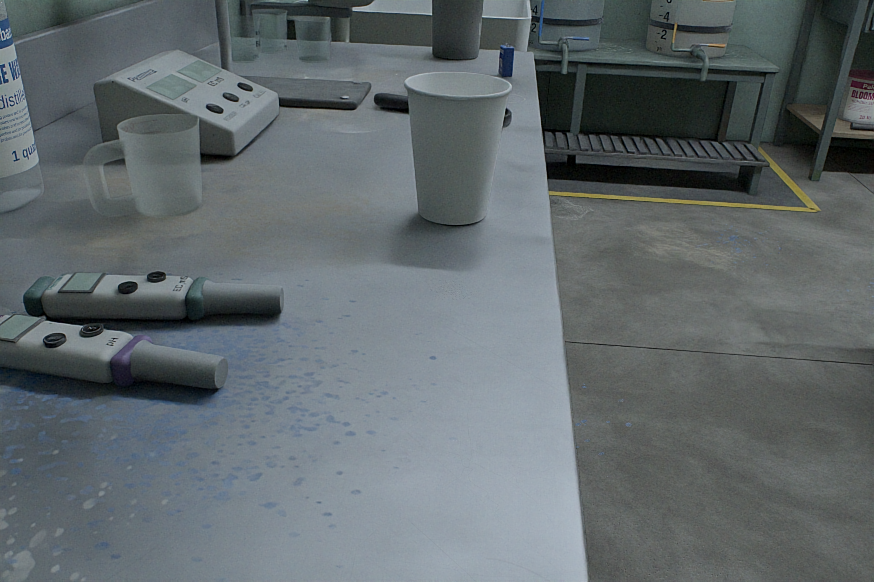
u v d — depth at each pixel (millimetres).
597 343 2139
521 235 643
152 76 808
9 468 369
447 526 345
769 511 1568
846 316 2328
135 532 335
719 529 1519
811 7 3631
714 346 2145
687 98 3941
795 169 3612
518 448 395
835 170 3621
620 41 3693
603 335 2179
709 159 3184
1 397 419
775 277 2556
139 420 405
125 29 1047
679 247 2750
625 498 1589
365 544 334
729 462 1702
